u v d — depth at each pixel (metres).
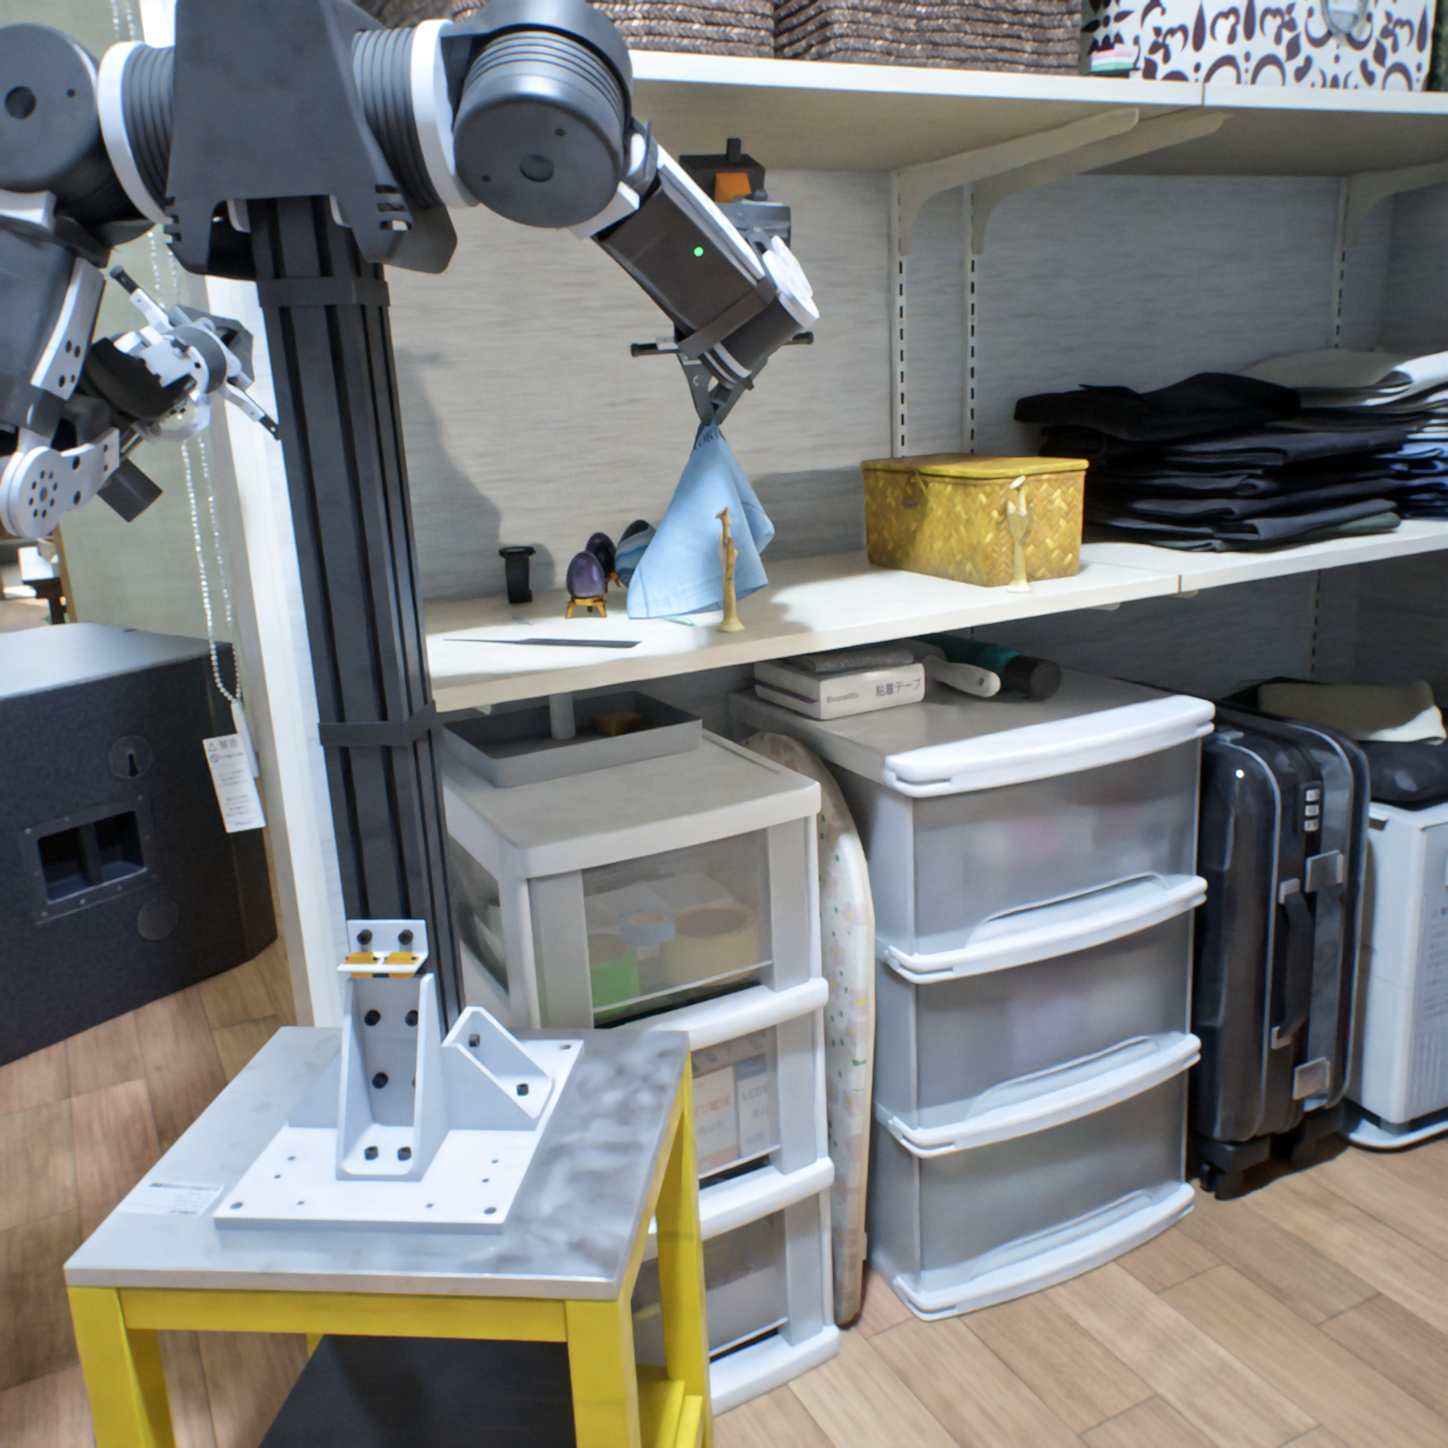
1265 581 2.060
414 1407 1.032
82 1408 1.400
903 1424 1.316
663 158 0.853
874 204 1.610
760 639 1.171
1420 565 2.065
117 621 3.527
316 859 1.451
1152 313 1.845
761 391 1.591
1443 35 1.470
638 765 1.347
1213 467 1.554
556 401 1.476
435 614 1.380
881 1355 1.405
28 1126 1.940
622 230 0.853
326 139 0.781
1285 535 1.482
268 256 0.827
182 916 2.328
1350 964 1.605
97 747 2.170
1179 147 1.540
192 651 2.323
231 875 2.395
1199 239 1.856
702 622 1.263
